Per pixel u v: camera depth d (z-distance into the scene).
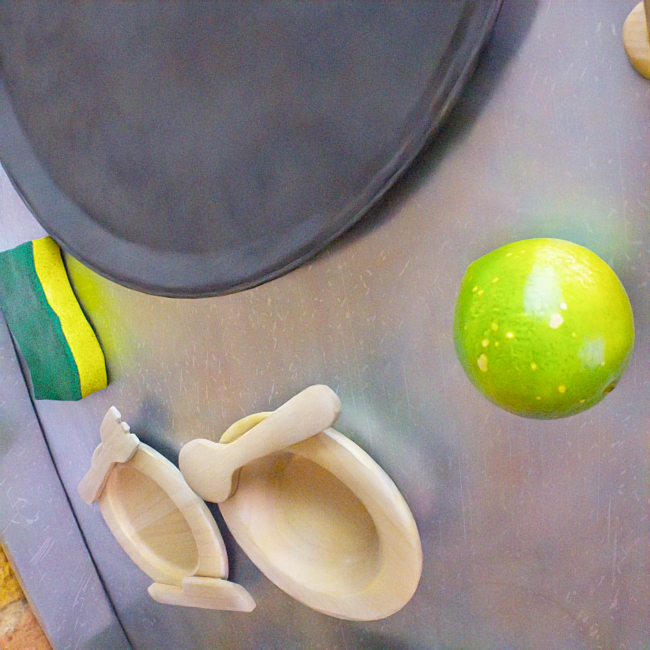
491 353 0.149
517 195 0.183
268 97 0.220
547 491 0.211
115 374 0.355
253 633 0.370
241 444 0.247
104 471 0.370
